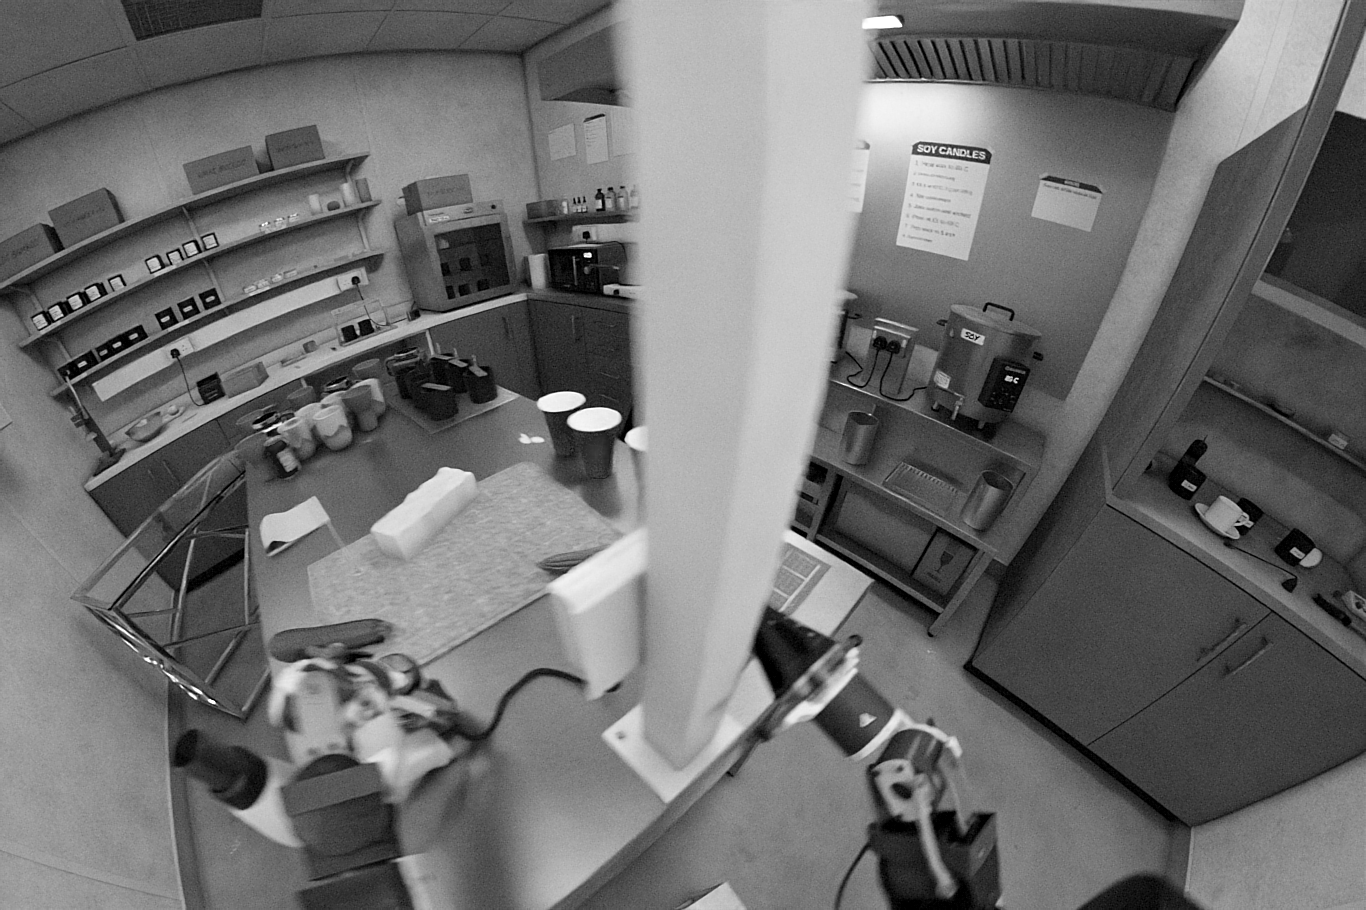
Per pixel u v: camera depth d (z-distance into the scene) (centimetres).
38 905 42.8
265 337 204.1
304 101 139.0
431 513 70.0
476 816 40.3
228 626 182.8
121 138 94.6
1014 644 109.0
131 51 61.1
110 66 61.8
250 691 154.5
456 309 234.6
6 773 52.2
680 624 25.6
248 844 109.3
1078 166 64.6
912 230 119.9
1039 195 79.1
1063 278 88.1
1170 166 44.2
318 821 20.3
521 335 264.1
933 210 109.4
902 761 25.5
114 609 91.9
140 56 66.4
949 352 115.6
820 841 104.6
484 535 71.7
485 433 100.3
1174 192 47.2
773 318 11.7
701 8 6.4
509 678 52.2
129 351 141.0
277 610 63.6
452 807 41.0
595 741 45.7
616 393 238.2
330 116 152.2
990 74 63.0
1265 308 40.3
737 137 8.4
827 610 55.3
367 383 114.4
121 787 89.5
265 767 27.0
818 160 8.9
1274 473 53.1
